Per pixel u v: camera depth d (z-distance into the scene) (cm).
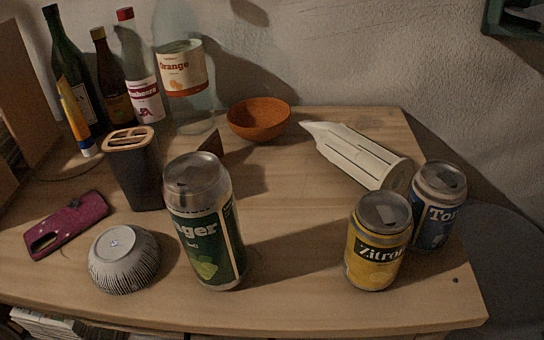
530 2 51.9
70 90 53.7
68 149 64.7
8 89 50.4
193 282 38.5
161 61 55.3
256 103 64.7
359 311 34.3
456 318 32.1
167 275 39.4
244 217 46.8
